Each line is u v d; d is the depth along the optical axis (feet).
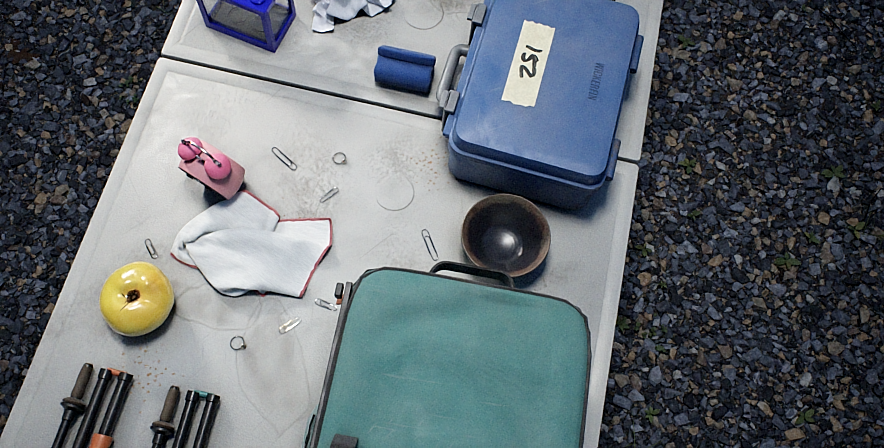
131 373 3.383
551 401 2.683
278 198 3.699
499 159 3.430
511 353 2.729
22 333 5.884
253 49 3.983
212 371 3.400
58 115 6.509
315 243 3.573
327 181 3.740
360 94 3.916
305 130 3.832
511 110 3.437
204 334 3.456
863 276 6.280
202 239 3.536
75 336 3.430
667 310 6.146
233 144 3.789
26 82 6.622
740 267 6.297
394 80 3.836
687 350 6.007
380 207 3.704
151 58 6.757
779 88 6.906
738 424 5.845
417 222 3.684
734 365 6.002
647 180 6.512
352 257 3.610
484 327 2.768
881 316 6.191
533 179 3.484
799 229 6.423
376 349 2.726
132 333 3.300
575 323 2.790
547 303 2.813
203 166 3.432
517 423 2.661
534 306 2.819
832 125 6.795
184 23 4.021
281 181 3.731
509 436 2.644
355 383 2.679
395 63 3.820
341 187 3.732
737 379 5.969
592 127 3.423
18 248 6.092
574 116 3.439
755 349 6.034
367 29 4.053
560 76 3.509
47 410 3.315
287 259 3.538
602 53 3.561
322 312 3.513
